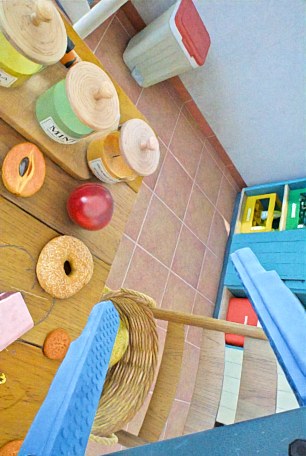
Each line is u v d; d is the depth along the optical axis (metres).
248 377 0.751
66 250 0.410
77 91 0.345
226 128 2.242
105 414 0.721
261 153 2.355
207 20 1.637
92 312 0.174
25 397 0.384
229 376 1.945
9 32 0.288
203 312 2.197
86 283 0.441
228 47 1.728
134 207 1.703
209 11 1.596
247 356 0.771
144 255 1.743
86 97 0.354
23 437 0.379
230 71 1.849
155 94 1.914
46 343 0.404
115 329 0.173
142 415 1.653
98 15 0.669
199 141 2.299
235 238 2.449
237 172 2.621
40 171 0.390
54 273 0.394
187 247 2.088
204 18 1.633
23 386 0.383
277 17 1.529
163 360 0.882
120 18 1.708
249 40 1.663
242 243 2.385
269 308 0.106
